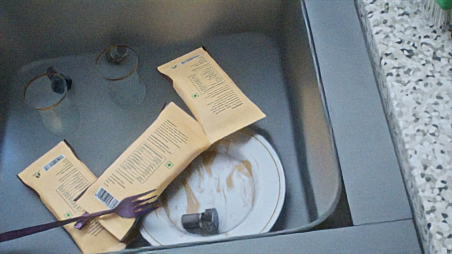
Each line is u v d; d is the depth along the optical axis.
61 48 0.870
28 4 0.800
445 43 0.578
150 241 0.706
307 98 0.664
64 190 0.745
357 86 0.587
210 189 0.750
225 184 0.752
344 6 0.640
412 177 0.518
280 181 0.730
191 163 0.772
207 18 0.847
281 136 0.784
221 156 0.773
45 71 0.877
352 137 0.559
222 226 0.724
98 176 0.780
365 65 0.599
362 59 0.603
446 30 0.586
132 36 0.863
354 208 0.523
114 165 0.726
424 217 0.497
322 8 0.642
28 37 0.847
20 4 0.798
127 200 0.707
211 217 0.701
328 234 0.514
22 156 0.806
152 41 0.874
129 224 0.703
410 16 0.599
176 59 0.862
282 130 0.788
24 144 0.816
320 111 0.594
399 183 0.531
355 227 0.514
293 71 0.751
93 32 0.850
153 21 0.843
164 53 0.873
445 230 0.485
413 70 0.566
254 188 0.744
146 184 0.718
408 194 0.538
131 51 0.880
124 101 0.828
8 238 0.722
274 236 0.518
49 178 0.758
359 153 0.550
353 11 0.636
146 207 0.716
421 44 0.581
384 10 0.606
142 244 0.726
